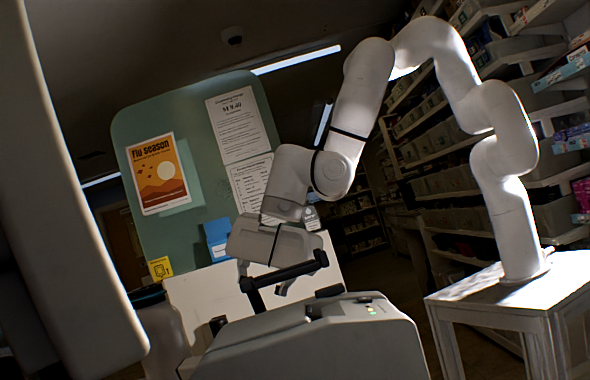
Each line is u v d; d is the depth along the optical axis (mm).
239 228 938
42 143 219
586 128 1506
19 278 282
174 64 3041
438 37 935
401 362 360
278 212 874
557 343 738
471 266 3605
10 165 210
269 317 451
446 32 937
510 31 1804
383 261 8053
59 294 210
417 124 3288
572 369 1835
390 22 3490
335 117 965
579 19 1667
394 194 9726
